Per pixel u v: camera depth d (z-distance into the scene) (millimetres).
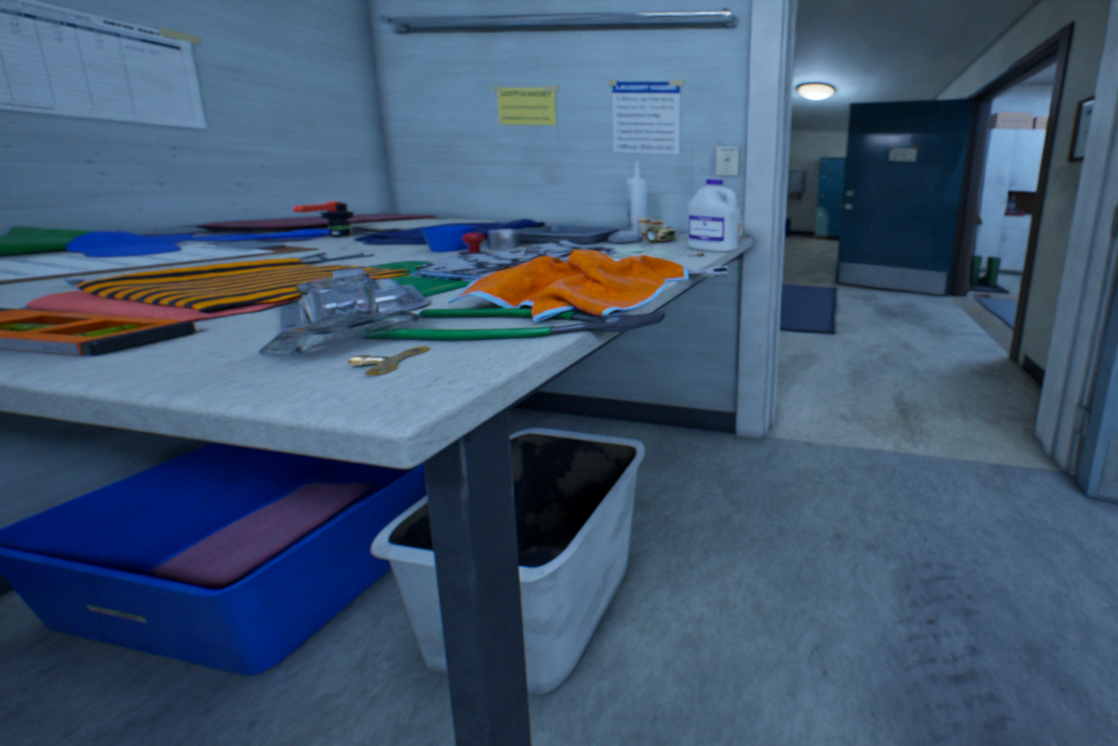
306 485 781
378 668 510
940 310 2162
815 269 3141
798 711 483
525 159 978
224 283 358
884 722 476
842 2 1637
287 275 393
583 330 308
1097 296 855
